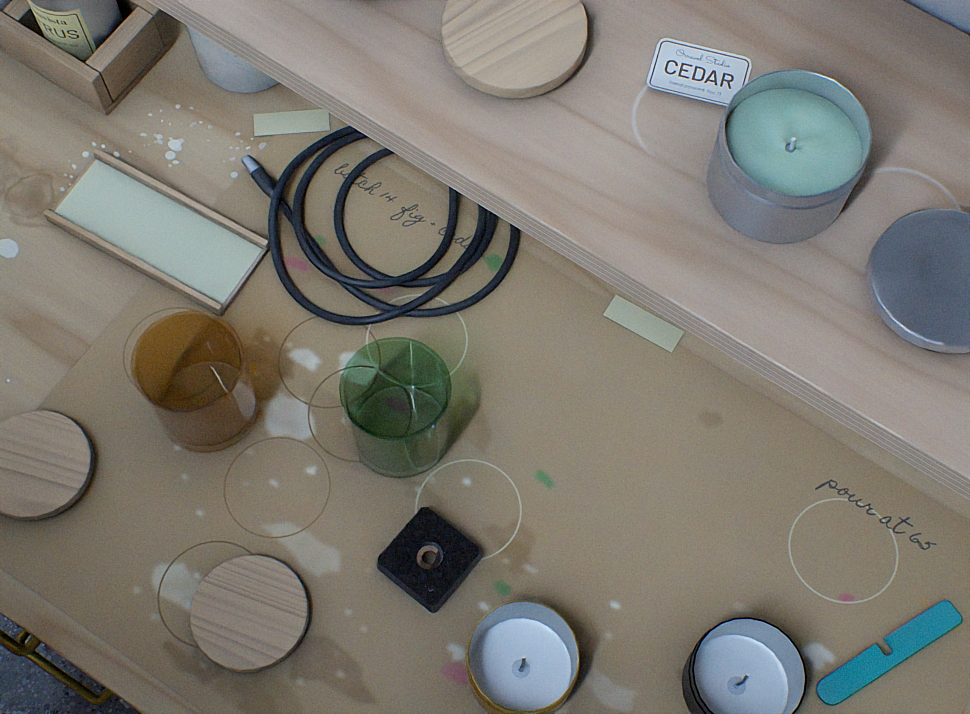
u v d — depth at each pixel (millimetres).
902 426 689
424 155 745
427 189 1083
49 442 990
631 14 774
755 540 986
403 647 955
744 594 972
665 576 975
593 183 736
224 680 946
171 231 1060
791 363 701
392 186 1083
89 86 1067
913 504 997
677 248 723
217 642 941
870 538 988
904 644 958
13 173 1083
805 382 698
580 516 990
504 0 757
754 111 711
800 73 704
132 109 1105
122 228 1060
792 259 721
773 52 766
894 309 697
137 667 950
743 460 1007
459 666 951
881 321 709
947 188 737
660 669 953
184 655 952
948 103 755
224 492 993
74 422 996
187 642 955
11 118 1100
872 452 1011
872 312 711
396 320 1042
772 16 774
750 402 1023
